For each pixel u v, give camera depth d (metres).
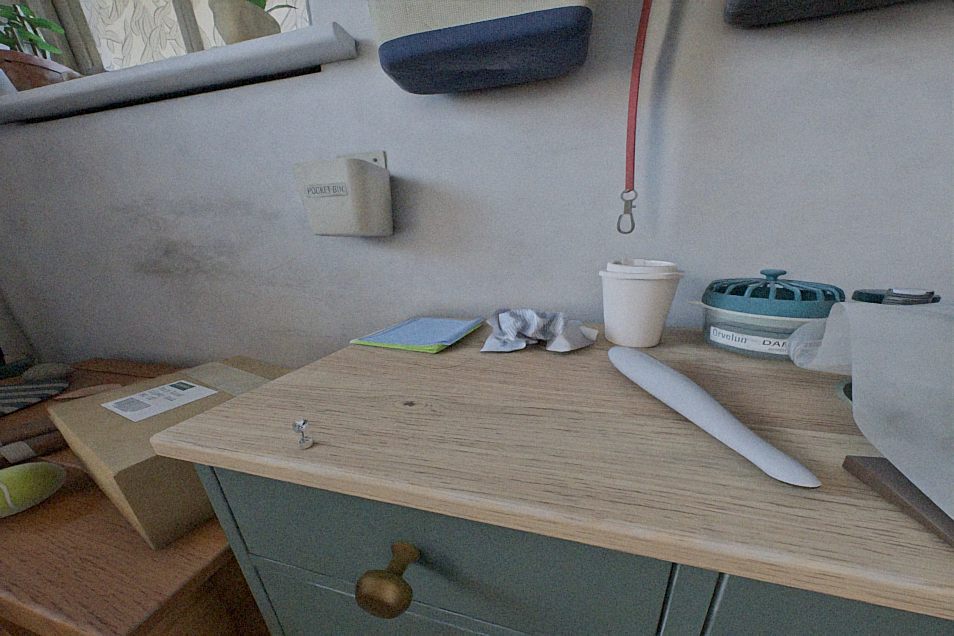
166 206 0.614
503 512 0.139
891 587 0.106
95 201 0.656
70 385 0.637
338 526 0.195
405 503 0.153
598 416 0.209
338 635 0.246
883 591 0.107
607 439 0.184
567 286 0.476
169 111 0.542
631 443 0.180
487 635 0.197
